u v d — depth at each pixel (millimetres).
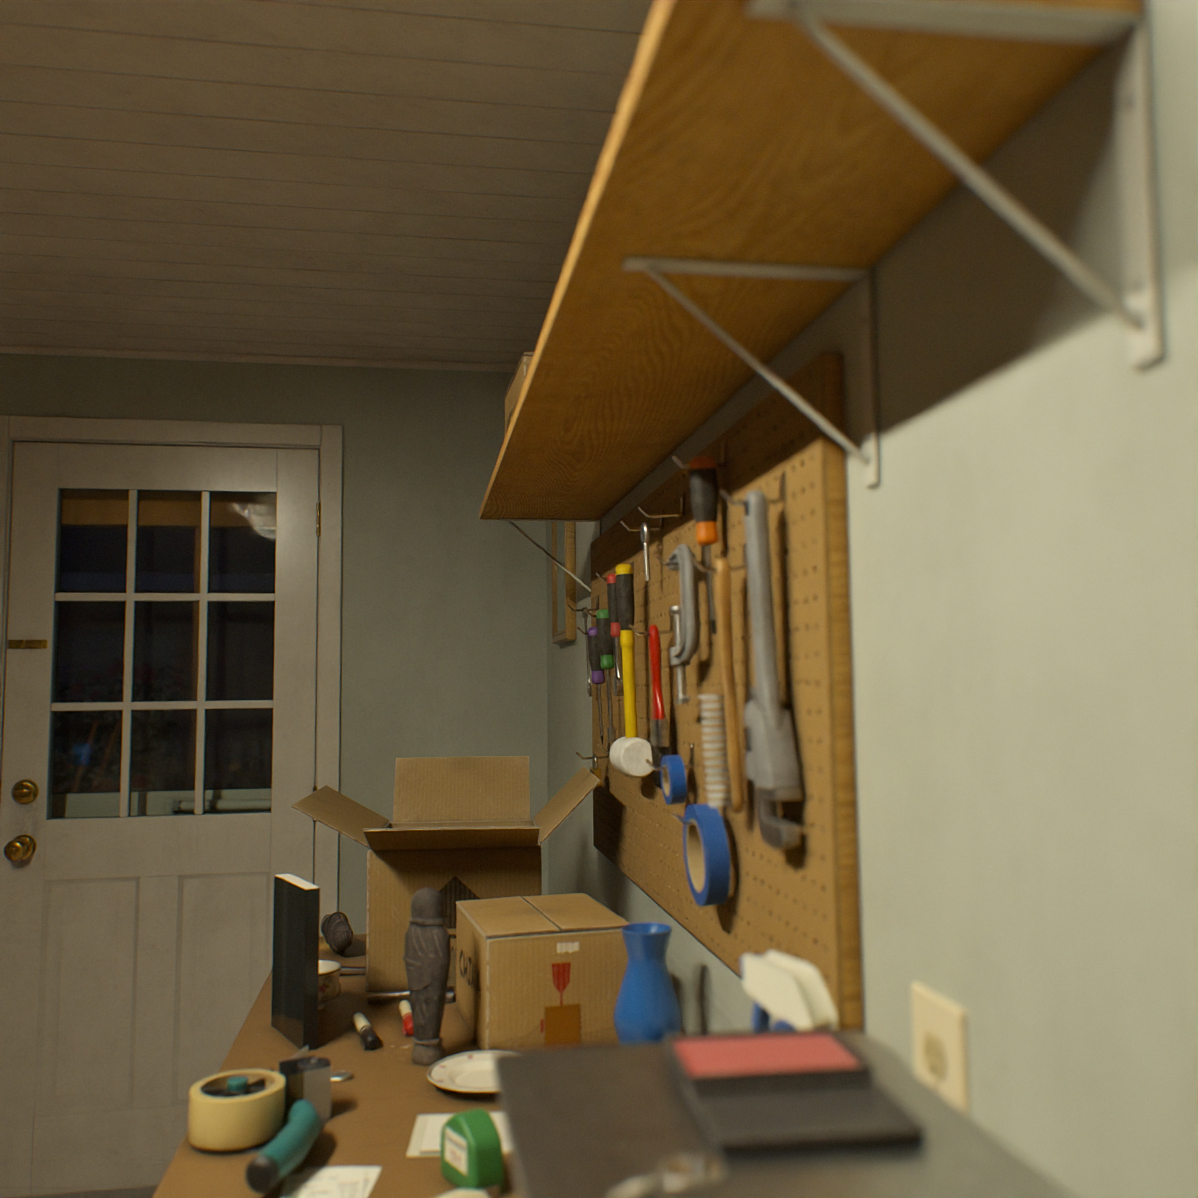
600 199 791
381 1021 1609
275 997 1589
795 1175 537
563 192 2154
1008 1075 715
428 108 1841
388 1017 1629
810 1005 839
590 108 1845
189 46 1662
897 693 880
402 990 1712
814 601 996
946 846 798
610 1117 610
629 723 1666
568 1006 1468
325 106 1832
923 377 837
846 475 986
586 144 1967
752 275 932
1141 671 585
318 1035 1549
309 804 1864
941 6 568
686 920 1463
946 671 799
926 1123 599
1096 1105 624
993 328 736
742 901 1212
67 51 1675
